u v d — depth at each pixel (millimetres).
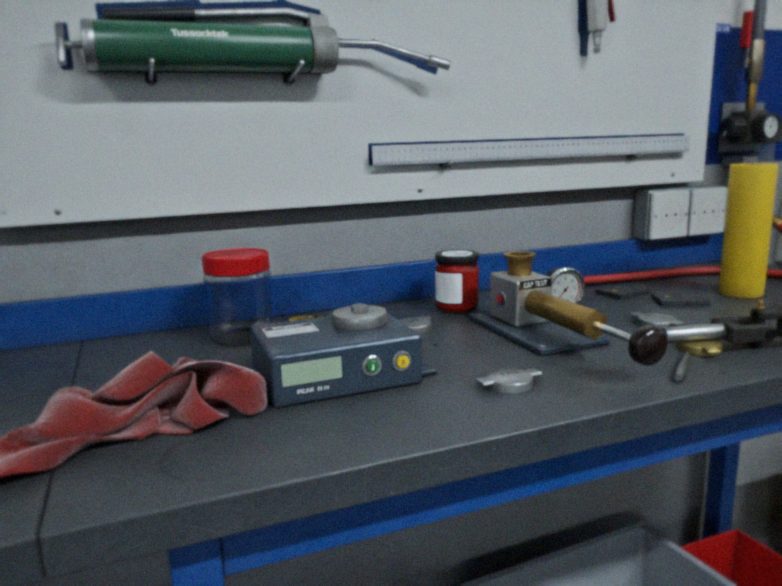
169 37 773
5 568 436
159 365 587
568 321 764
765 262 990
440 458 548
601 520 1337
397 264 1025
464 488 611
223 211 897
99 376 739
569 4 1027
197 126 861
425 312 969
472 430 578
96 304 872
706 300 962
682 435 706
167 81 837
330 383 649
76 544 450
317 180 936
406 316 950
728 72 1214
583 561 1164
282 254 972
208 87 856
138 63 775
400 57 943
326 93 915
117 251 887
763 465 1493
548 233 1141
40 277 858
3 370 768
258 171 903
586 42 1052
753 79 1176
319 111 917
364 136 948
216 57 800
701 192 1186
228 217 932
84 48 743
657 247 1213
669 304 966
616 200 1180
